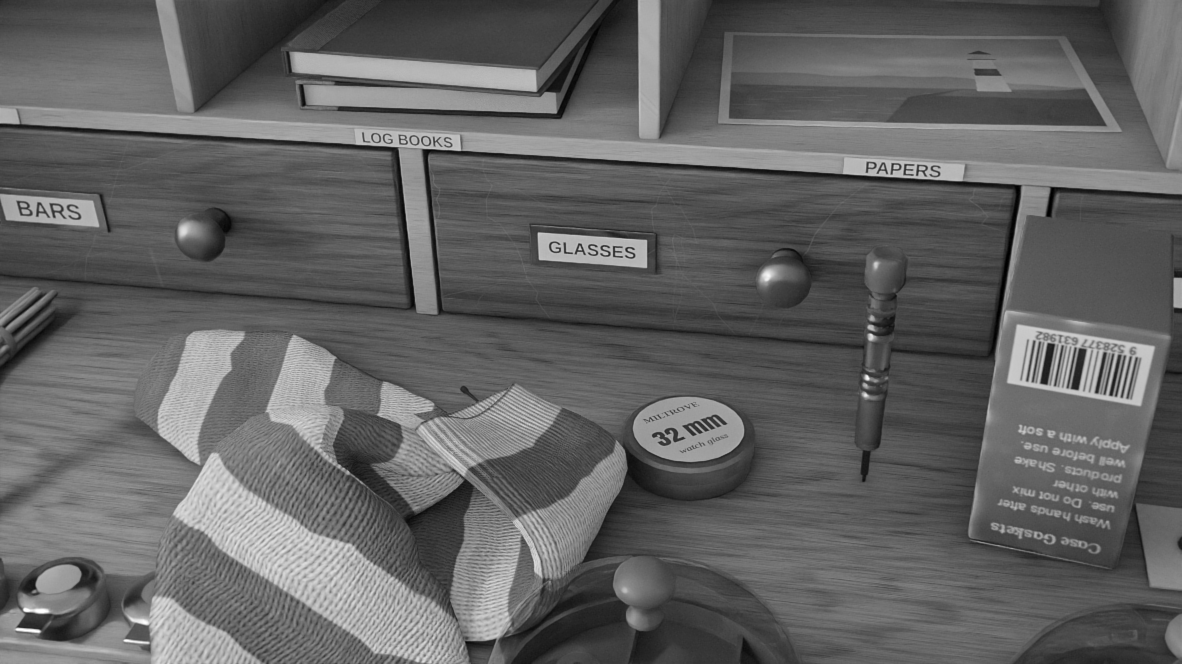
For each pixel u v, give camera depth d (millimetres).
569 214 506
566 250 512
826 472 448
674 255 506
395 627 368
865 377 420
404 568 373
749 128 494
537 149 494
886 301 403
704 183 488
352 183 517
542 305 530
